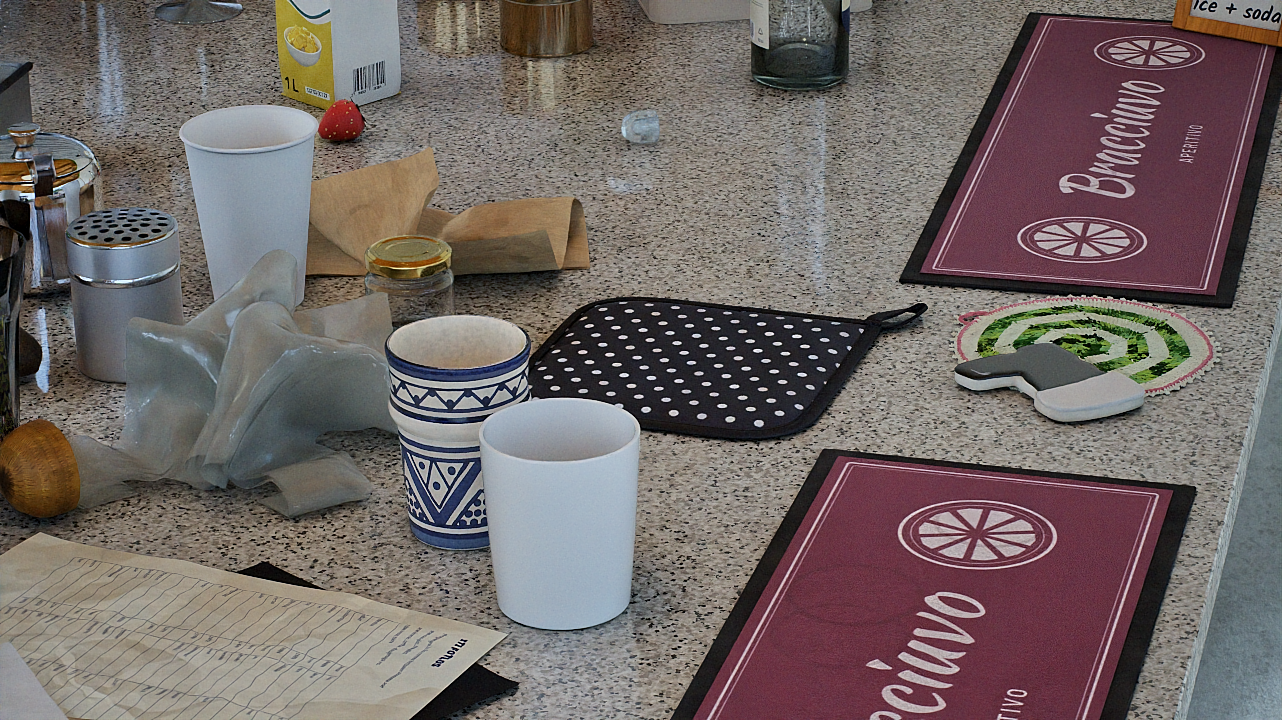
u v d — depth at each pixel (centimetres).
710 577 181.4
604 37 272.5
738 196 237.0
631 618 177.0
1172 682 169.5
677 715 166.5
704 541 185.5
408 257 210.1
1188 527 186.2
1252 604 331.3
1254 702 335.3
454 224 230.4
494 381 180.6
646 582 180.9
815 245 227.8
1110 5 278.7
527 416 178.7
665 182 240.0
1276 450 324.4
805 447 197.0
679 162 243.9
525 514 172.9
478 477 182.9
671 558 183.6
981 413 201.2
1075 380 202.6
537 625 175.8
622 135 249.7
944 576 180.1
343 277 223.6
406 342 185.3
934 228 229.6
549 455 179.8
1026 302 216.9
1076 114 251.3
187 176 242.8
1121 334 212.0
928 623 175.0
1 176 218.1
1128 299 217.5
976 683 168.9
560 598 174.8
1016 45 267.8
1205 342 210.3
